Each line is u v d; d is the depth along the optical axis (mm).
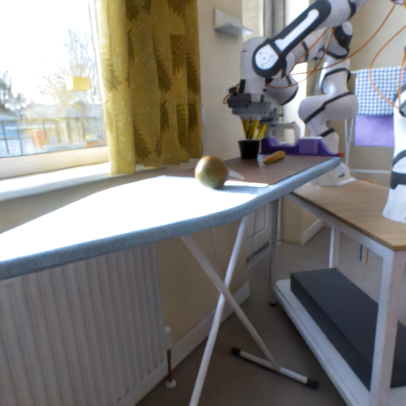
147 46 984
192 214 563
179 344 1432
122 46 883
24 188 788
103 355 981
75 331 890
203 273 1542
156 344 1167
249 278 2154
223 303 1023
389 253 802
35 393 816
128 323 1047
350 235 970
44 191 832
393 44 2430
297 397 1238
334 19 922
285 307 1595
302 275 1640
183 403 1235
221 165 715
